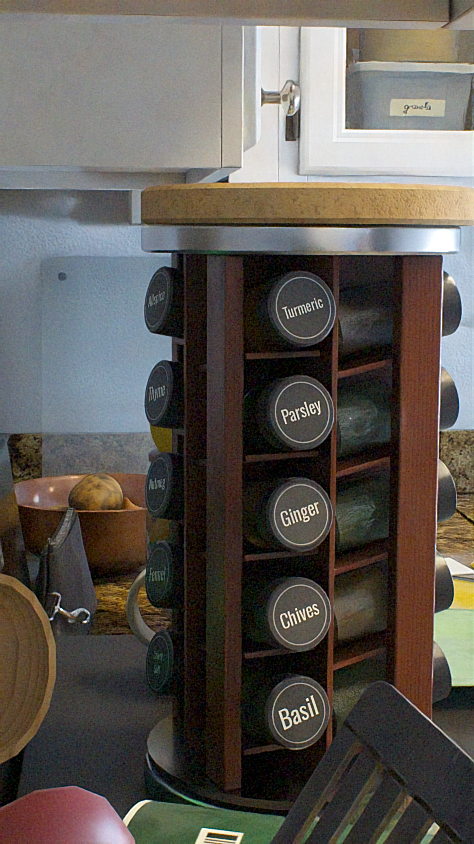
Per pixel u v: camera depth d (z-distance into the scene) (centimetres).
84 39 111.8
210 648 79.3
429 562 80.3
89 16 36.3
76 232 200.9
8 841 21.9
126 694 102.4
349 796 36.9
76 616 125.9
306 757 81.8
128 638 116.7
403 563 79.5
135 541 151.7
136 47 112.3
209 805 79.0
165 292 81.9
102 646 114.4
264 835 56.0
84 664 109.5
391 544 79.8
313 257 77.5
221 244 73.9
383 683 38.3
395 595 79.7
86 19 36.8
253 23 37.4
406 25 37.6
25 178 166.1
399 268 77.3
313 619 76.8
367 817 35.8
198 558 83.5
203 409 82.4
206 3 36.3
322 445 77.7
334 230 72.7
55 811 22.5
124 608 143.9
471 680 100.8
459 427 210.7
